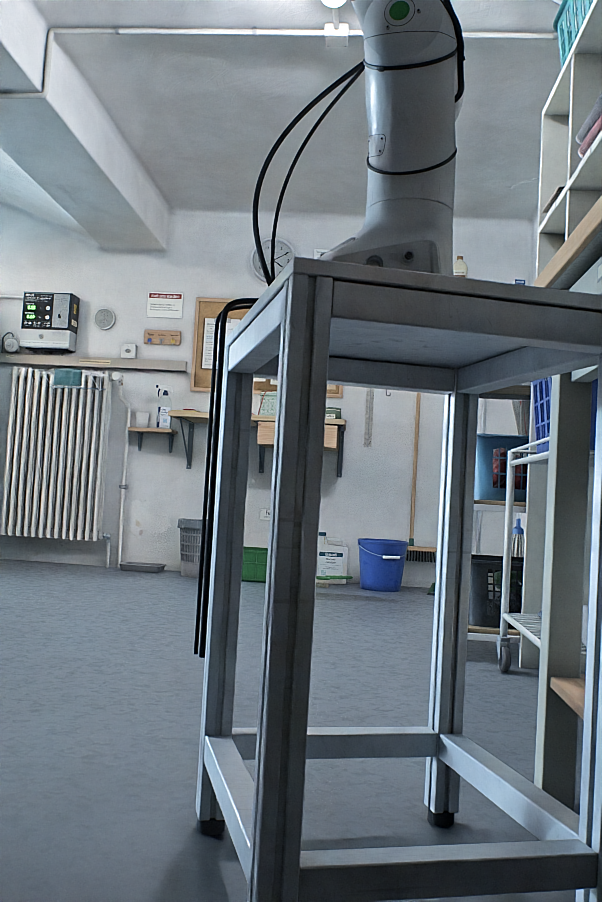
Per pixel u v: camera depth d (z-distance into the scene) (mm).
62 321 4853
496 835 1203
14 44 2773
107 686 1963
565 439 1345
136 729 1629
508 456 2468
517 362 1069
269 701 752
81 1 2857
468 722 1827
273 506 786
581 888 817
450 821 1226
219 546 1164
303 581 764
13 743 1494
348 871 764
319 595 4033
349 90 3383
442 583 1249
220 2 2820
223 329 966
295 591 769
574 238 1166
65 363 4926
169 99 3551
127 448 4858
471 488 1253
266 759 750
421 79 968
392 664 2432
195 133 3883
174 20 2944
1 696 1813
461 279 812
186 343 4916
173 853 1082
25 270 5024
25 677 2002
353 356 1212
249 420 1181
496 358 1129
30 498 4827
